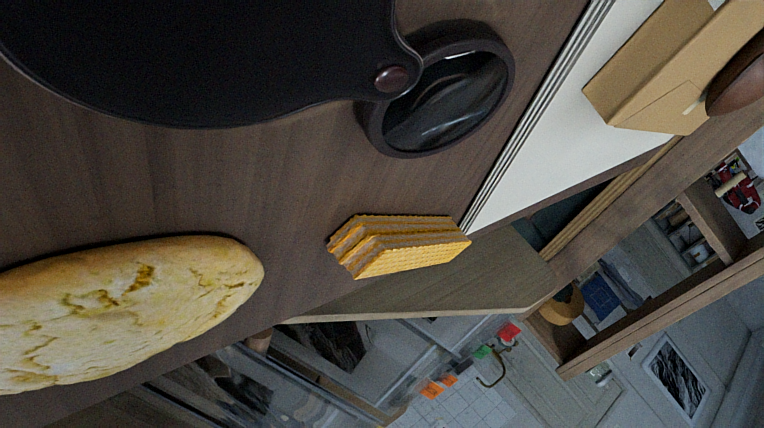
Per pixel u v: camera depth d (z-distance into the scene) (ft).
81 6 0.216
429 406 9.642
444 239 0.884
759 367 21.303
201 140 0.385
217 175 0.431
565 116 0.854
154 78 0.267
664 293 3.498
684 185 2.511
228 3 0.259
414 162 0.668
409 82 0.432
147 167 0.372
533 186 1.136
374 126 0.477
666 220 21.284
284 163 0.480
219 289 0.525
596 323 14.243
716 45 0.820
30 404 0.550
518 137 0.818
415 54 0.406
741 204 16.630
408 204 0.784
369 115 0.462
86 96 0.253
